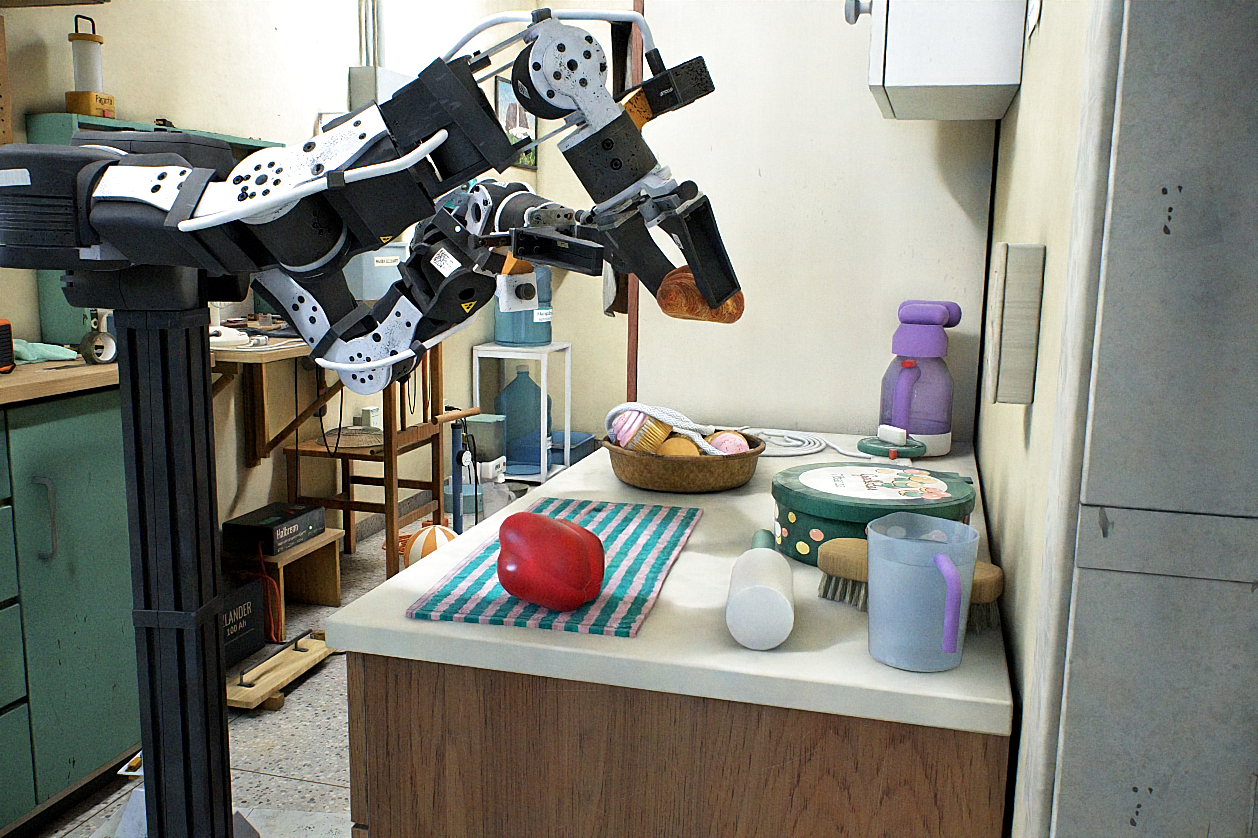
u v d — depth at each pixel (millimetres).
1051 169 770
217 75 3153
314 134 3655
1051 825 518
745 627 804
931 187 1610
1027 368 785
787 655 797
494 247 1061
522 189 1070
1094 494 487
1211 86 449
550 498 1233
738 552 1052
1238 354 463
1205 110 451
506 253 1077
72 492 2074
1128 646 493
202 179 779
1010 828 757
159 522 1036
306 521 3247
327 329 1138
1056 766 514
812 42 1622
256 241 827
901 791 761
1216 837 496
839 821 777
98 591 2156
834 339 1683
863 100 1616
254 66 3318
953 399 1650
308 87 3604
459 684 841
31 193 812
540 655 810
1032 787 534
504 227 1022
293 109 3529
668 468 1265
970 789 748
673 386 1763
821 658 792
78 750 2131
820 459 1495
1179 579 483
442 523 3845
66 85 2617
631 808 819
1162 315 468
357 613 867
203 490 1061
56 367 2133
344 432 3837
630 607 880
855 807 772
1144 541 484
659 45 1682
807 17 1619
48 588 2031
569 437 5289
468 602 885
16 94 2479
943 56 1170
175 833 1090
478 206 1068
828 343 1686
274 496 3562
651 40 789
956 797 751
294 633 3175
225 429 3292
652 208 763
